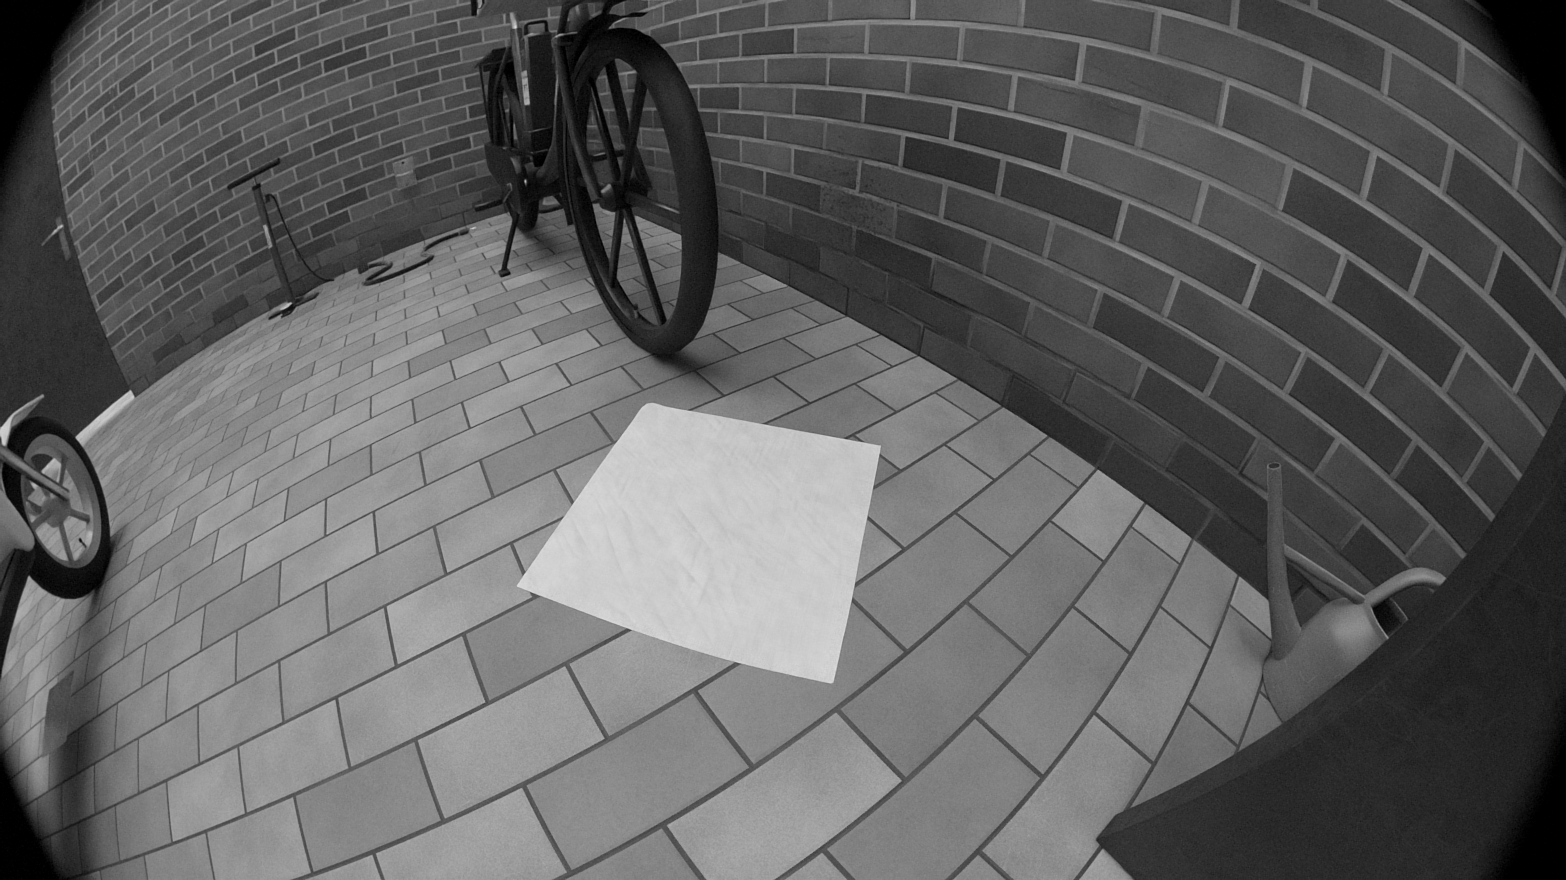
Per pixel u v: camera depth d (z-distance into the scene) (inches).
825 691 20.77
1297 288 16.12
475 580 24.11
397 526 26.43
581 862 14.52
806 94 37.63
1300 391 17.84
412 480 29.52
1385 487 14.11
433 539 25.93
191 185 36.37
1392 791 3.91
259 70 35.21
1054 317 30.09
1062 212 26.24
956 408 36.35
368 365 41.59
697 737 19.03
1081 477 31.05
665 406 35.78
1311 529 18.97
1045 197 26.67
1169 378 24.88
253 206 48.52
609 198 33.21
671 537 26.99
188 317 46.95
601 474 30.45
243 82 34.13
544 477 30.18
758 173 47.58
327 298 59.31
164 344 44.38
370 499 27.96
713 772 17.91
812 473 30.90
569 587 24.25
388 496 28.28
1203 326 21.82
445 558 25.00
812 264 47.48
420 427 33.85
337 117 51.70
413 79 57.23
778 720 19.74
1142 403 27.07
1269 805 7.51
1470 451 8.57
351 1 39.59
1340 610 14.39
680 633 22.71
